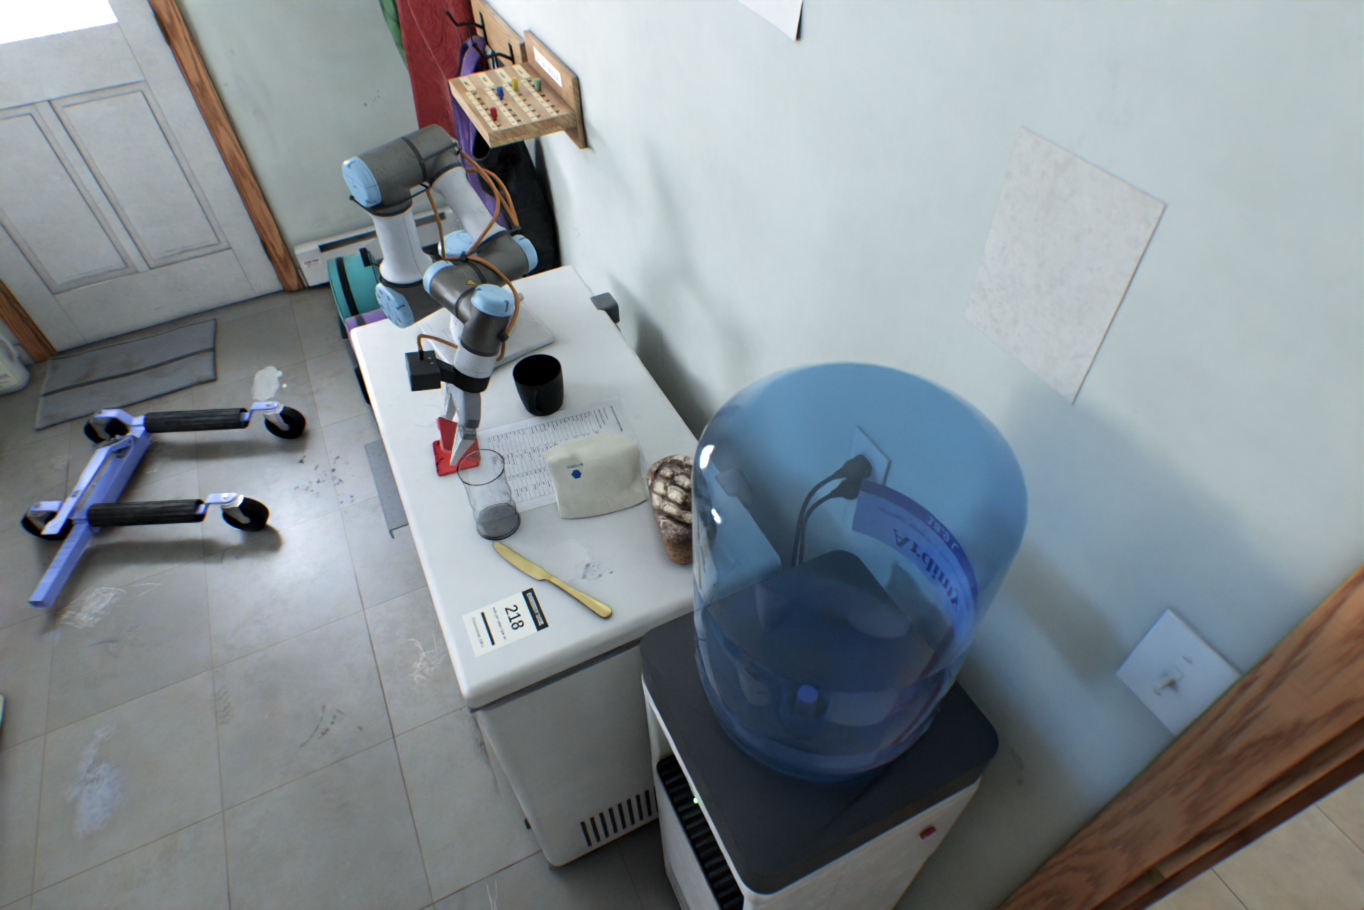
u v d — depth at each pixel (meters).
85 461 2.630
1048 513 0.753
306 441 2.640
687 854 1.209
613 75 1.396
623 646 1.159
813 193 0.937
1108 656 0.744
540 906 1.651
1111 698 0.760
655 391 1.468
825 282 0.981
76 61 2.475
